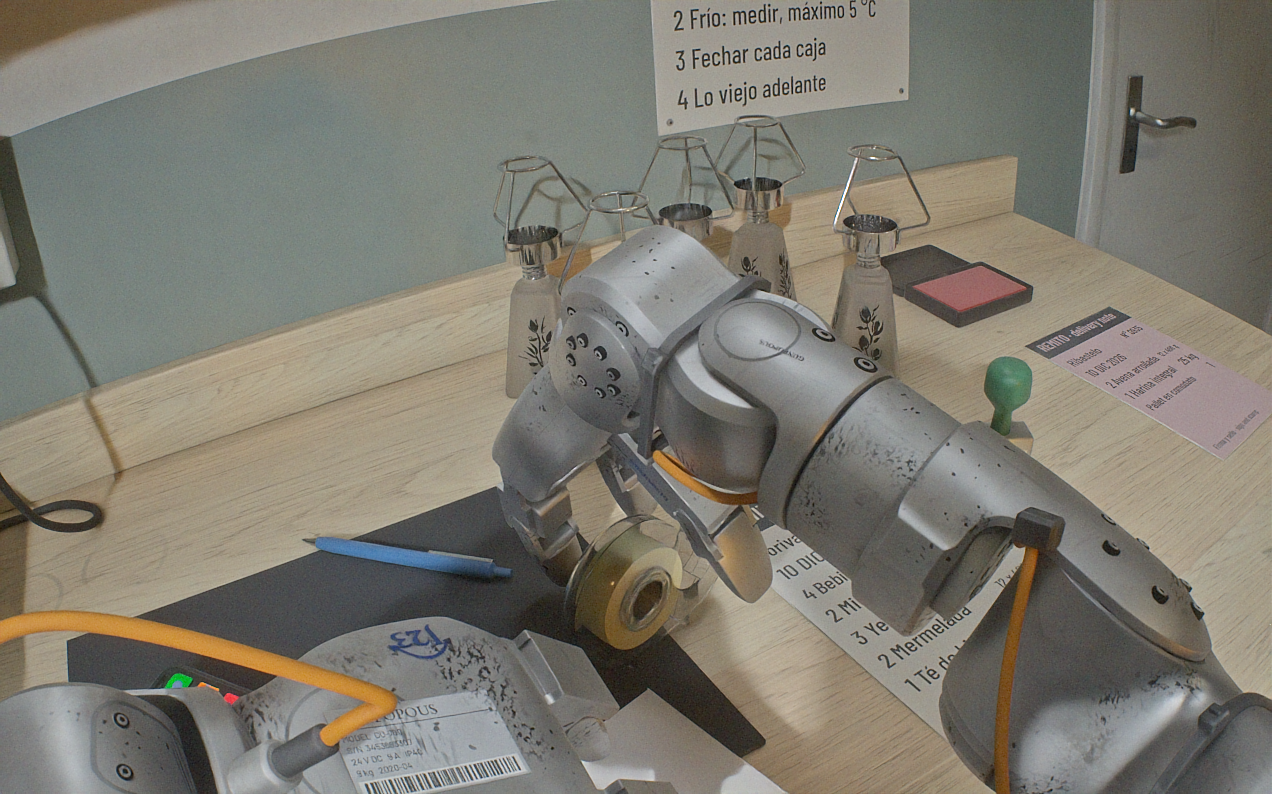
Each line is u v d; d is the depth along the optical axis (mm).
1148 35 1016
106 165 529
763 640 450
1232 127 1245
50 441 573
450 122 649
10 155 485
